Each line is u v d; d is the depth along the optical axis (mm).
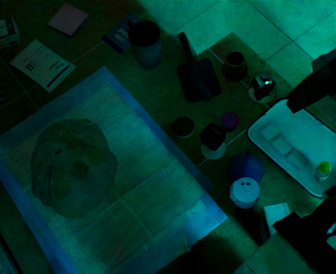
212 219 938
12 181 1014
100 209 966
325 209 542
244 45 1124
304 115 1016
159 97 1082
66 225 958
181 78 1086
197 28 2272
